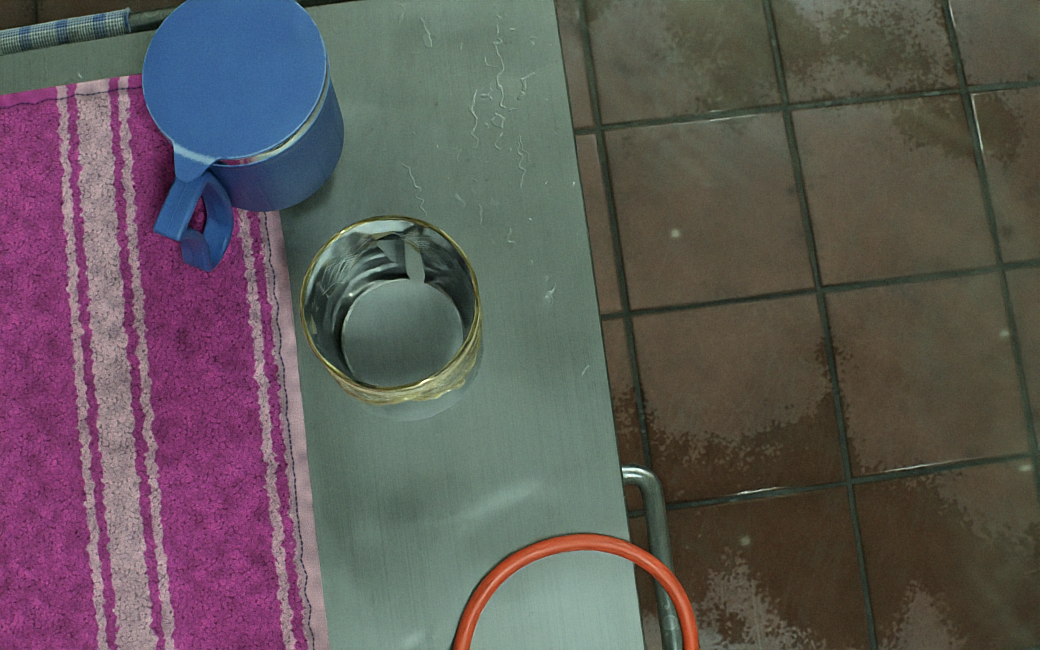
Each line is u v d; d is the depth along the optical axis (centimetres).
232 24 72.2
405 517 78.1
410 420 79.1
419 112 82.5
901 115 166.7
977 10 169.5
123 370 79.3
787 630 155.4
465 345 70.2
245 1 72.5
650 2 169.5
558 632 76.8
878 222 164.2
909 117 166.7
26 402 78.9
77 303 80.0
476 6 83.7
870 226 164.1
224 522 77.6
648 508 88.1
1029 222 164.2
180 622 76.6
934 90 167.5
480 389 79.4
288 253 80.9
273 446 78.4
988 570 156.5
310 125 72.4
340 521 78.0
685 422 159.9
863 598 156.1
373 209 81.4
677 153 165.8
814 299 162.5
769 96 167.3
